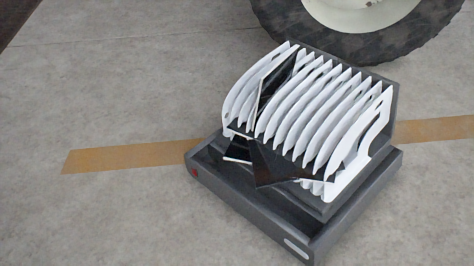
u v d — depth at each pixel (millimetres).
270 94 1149
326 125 1099
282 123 1126
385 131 1253
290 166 1091
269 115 1187
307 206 1101
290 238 1048
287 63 1129
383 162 1204
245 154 1164
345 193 1128
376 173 1174
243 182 1262
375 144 1230
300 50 1347
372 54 1640
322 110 1125
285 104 1168
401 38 1615
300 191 1110
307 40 1588
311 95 1186
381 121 1187
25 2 2301
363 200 1126
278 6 1510
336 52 1624
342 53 1628
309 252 1016
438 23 1592
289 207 1152
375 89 1168
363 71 1214
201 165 1225
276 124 1168
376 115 1231
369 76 1198
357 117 1142
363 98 1132
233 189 1154
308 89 1229
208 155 1339
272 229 1091
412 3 1567
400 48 1635
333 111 1104
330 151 1090
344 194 1126
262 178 1072
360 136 1196
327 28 1572
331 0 1653
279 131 1127
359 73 1212
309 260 1032
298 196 1104
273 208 1186
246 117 1221
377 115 1237
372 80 1204
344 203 1101
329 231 1040
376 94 1184
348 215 1082
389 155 1224
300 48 1344
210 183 1222
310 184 1123
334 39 1597
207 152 1335
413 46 1637
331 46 1610
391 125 1228
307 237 1031
